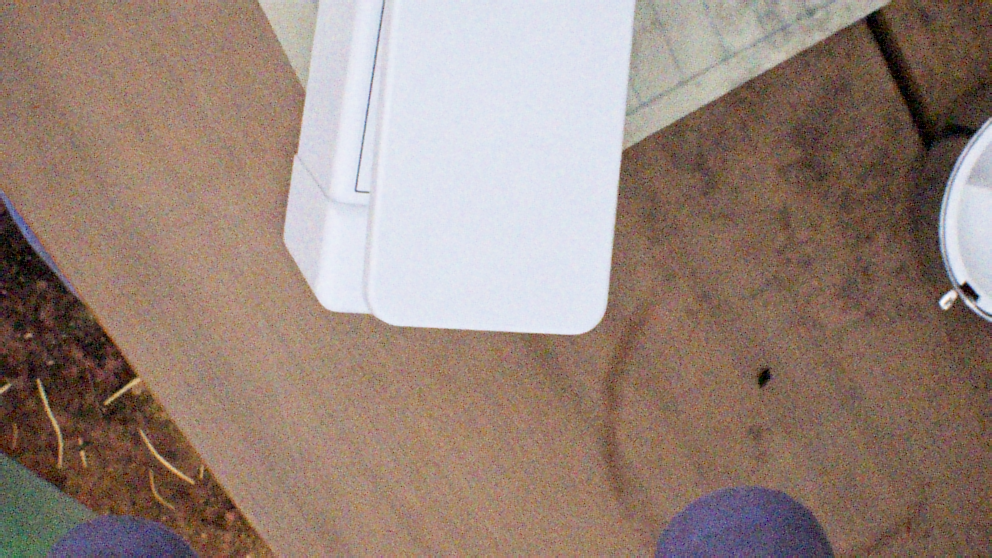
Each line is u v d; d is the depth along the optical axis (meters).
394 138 0.272
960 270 0.357
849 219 0.359
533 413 0.354
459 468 0.353
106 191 0.317
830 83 0.348
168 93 0.315
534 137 0.279
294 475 0.344
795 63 0.345
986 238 0.364
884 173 0.358
